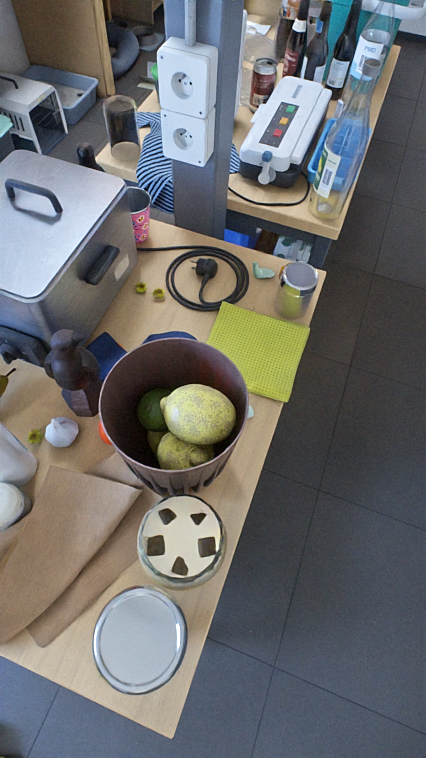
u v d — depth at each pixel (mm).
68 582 571
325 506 1548
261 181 1005
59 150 2522
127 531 621
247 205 995
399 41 3390
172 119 711
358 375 1830
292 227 1016
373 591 1416
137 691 352
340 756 1203
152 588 391
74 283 655
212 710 1243
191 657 550
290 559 1455
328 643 1337
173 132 730
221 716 1237
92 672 538
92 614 569
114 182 708
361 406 1757
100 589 578
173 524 465
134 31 3219
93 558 600
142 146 1050
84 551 588
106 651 366
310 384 1799
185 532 462
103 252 704
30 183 699
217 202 900
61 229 649
